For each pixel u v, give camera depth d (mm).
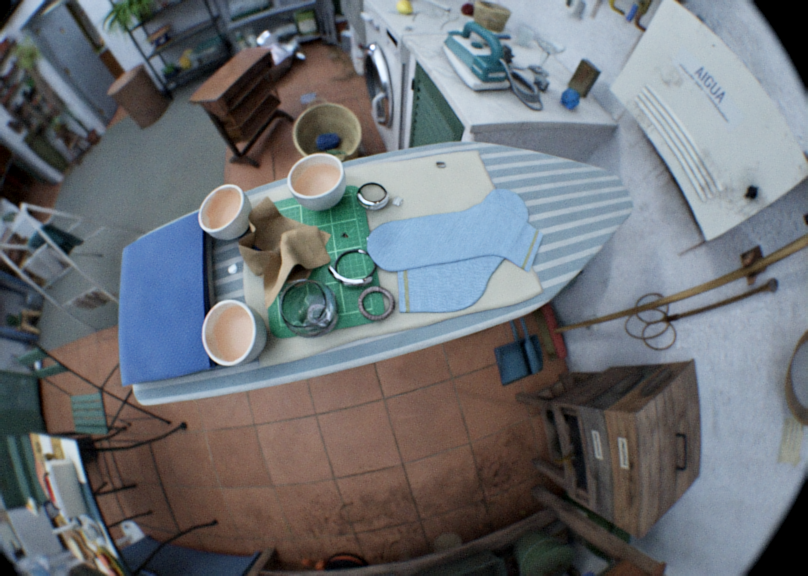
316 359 372
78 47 963
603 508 490
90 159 1806
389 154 471
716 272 359
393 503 1019
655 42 228
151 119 1767
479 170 458
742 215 200
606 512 471
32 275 1251
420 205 438
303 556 917
